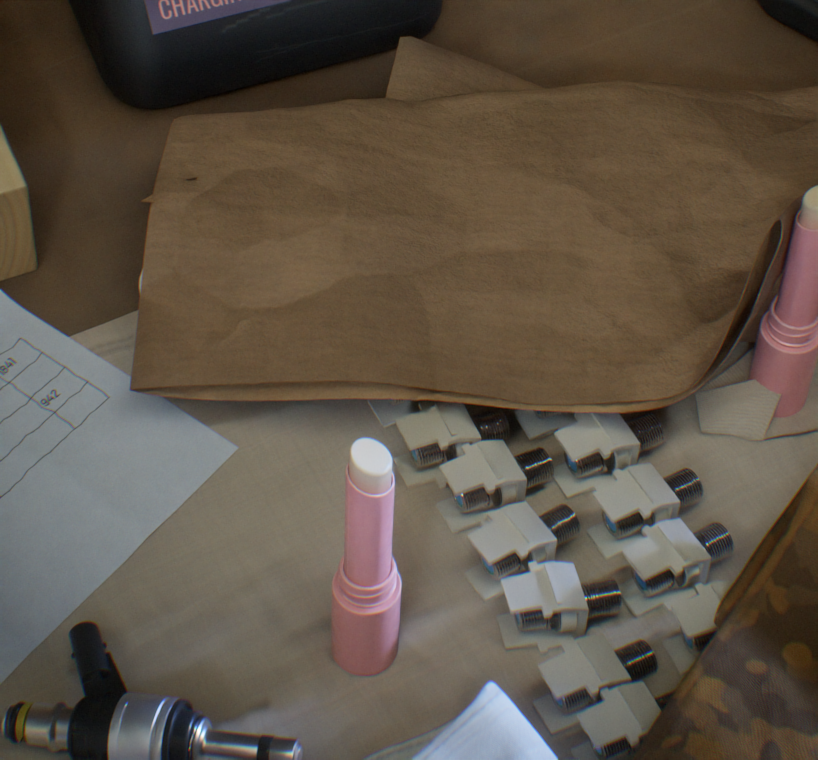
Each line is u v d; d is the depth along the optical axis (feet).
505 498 2.072
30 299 2.252
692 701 1.869
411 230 2.174
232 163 2.199
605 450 2.075
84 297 2.256
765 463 2.150
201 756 1.878
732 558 2.082
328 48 2.439
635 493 2.045
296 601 2.034
